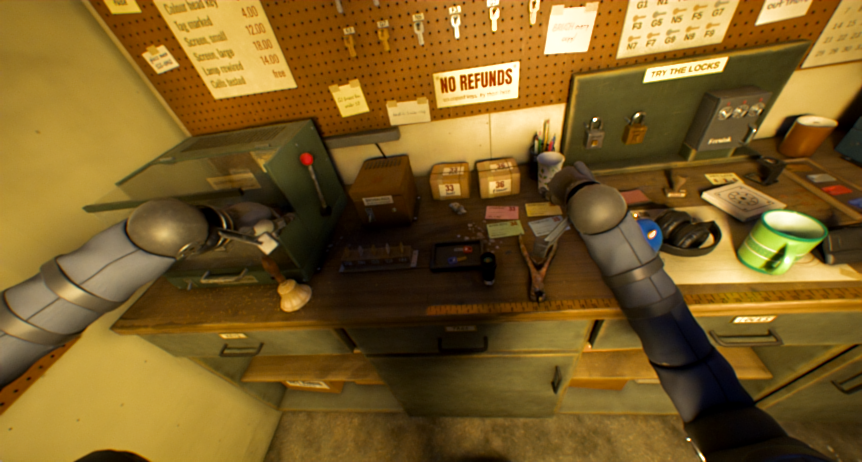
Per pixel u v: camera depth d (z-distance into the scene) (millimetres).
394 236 872
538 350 774
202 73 882
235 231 393
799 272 587
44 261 687
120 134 855
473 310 640
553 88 862
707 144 829
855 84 832
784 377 842
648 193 834
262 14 773
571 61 812
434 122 972
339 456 1252
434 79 860
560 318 625
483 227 838
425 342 751
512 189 917
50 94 719
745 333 642
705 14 725
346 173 1128
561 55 804
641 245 355
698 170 874
